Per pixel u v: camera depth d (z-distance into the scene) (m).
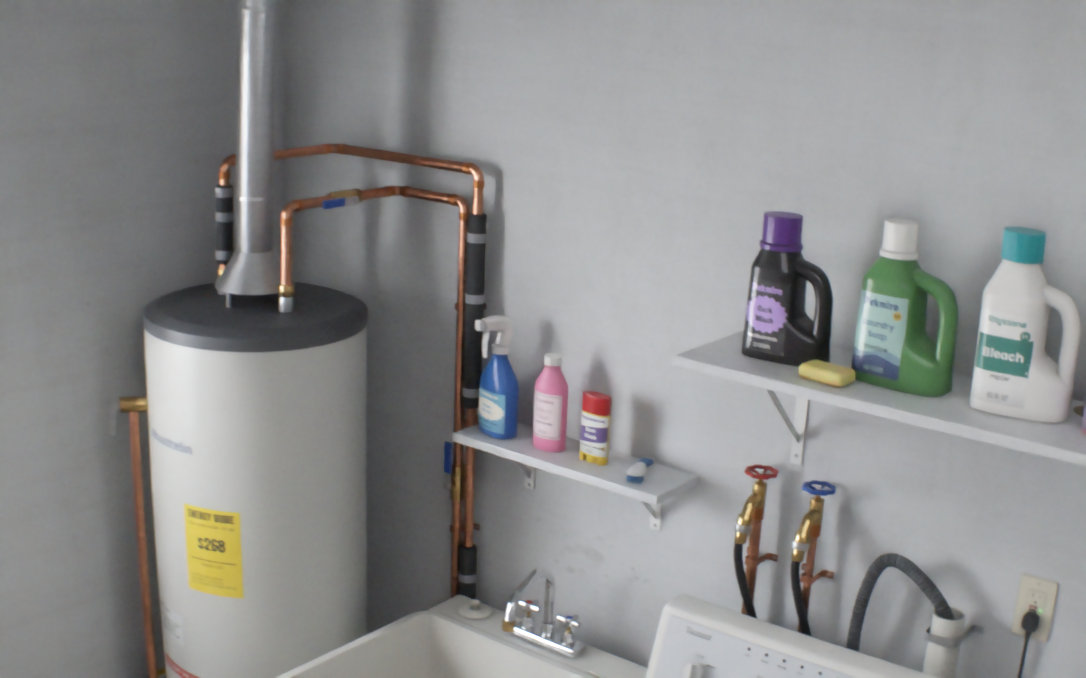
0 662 2.720
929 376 2.084
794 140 2.348
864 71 2.242
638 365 2.638
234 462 2.591
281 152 2.851
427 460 3.036
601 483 2.551
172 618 2.755
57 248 2.683
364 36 2.931
